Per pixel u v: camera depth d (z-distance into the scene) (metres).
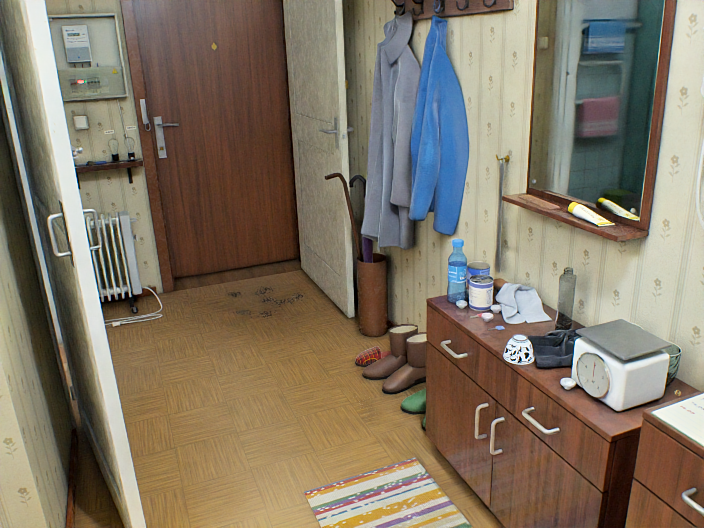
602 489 1.361
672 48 1.388
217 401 2.670
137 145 3.583
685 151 1.403
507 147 2.054
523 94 1.928
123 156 3.572
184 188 3.953
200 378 2.864
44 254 2.209
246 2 3.745
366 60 3.033
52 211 1.776
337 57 2.947
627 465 1.364
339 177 2.958
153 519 1.996
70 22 3.255
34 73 1.380
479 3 2.037
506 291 1.995
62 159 1.399
